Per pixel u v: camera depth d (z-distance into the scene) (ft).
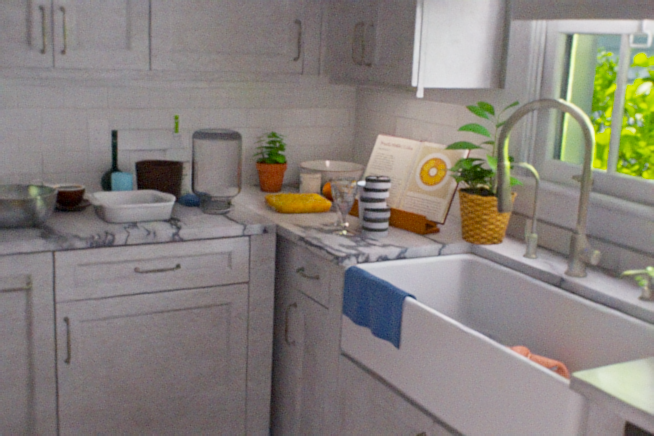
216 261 8.552
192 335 8.601
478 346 5.912
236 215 8.970
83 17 8.387
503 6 8.506
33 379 7.889
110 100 9.696
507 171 7.060
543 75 8.242
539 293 7.351
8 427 7.894
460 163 8.212
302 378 8.672
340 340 7.863
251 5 9.198
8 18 8.061
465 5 8.283
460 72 8.426
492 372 5.793
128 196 9.001
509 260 7.766
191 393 8.738
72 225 8.189
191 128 10.234
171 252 8.270
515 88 8.390
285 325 8.621
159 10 8.705
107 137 9.753
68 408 8.107
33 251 7.579
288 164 10.969
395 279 7.829
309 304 8.358
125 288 8.123
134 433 8.526
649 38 6.783
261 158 10.310
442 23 8.200
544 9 7.774
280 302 9.139
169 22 8.787
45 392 7.965
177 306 8.424
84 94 9.543
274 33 9.396
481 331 7.686
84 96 9.547
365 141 11.086
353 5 9.133
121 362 8.295
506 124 6.988
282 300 9.089
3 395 7.807
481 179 8.195
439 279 8.079
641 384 4.937
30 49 8.190
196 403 8.791
